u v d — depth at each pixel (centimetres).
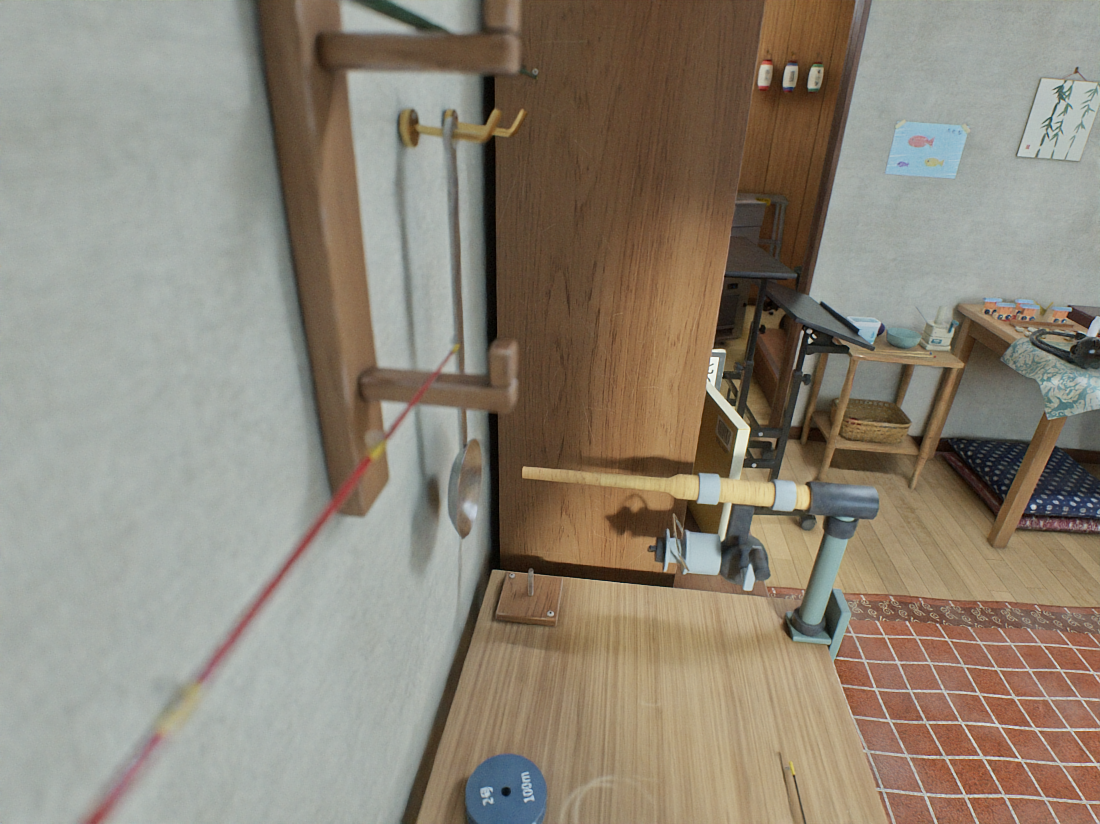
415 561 51.0
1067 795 138.5
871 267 256.6
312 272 27.5
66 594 16.9
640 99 56.9
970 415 281.6
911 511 245.0
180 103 19.7
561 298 66.8
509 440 75.9
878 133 233.1
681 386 69.9
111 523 18.4
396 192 39.9
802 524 230.1
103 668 18.4
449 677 67.1
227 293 23.3
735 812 51.7
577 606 73.4
